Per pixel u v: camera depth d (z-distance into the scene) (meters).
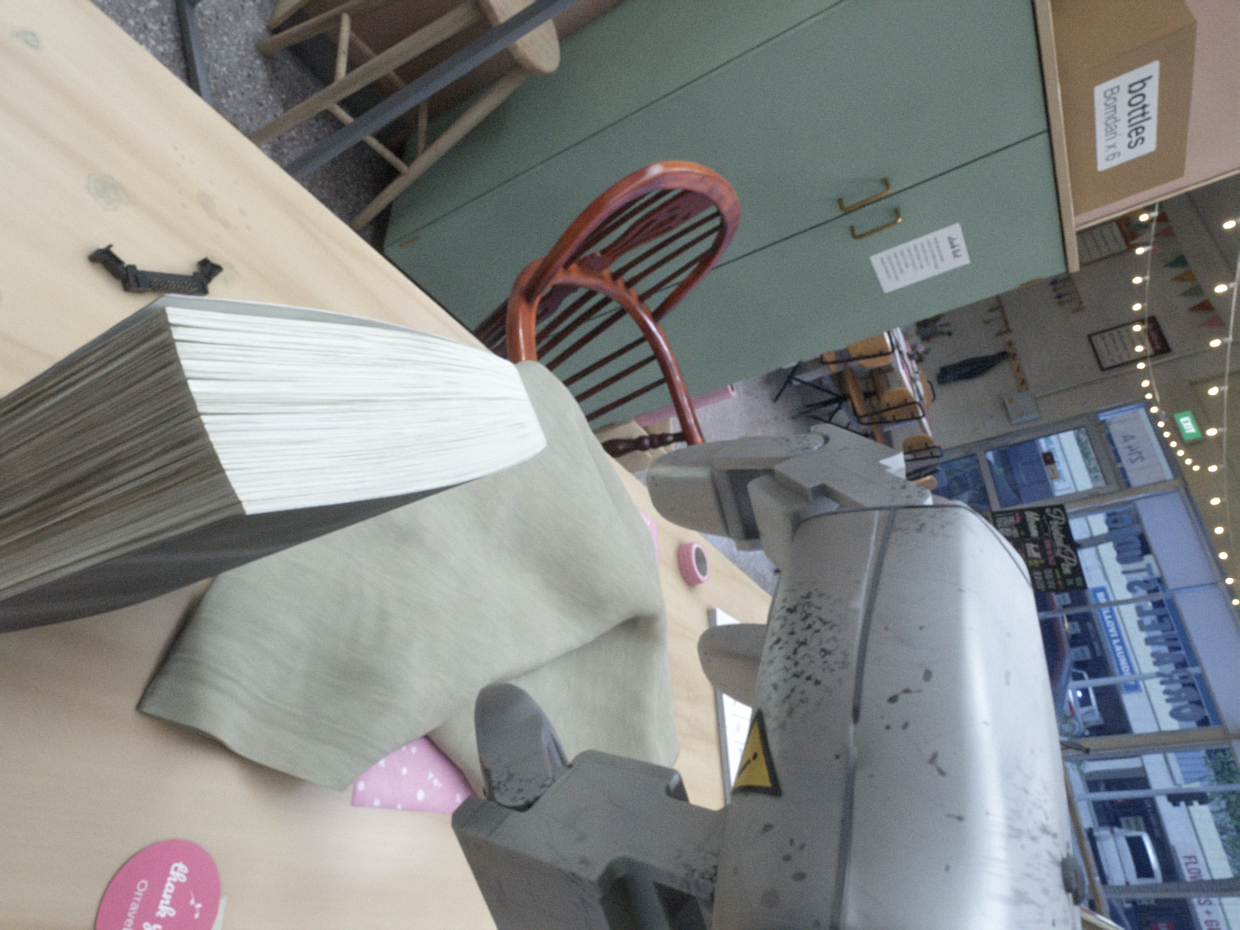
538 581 0.483
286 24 1.781
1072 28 1.521
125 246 0.324
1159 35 1.418
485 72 1.884
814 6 1.356
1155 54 1.445
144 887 0.266
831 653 0.104
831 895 0.083
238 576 0.321
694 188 1.147
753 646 0.214
